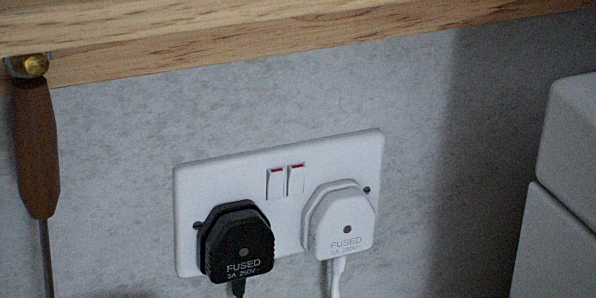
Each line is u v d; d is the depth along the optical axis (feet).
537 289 2.100
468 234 2.621
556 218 1.997
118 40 1.492
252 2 1.548
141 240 2.230
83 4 1.447
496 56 2.375
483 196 2.577
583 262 1.939
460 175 2.511
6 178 2.030
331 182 2.315
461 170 2.504
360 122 2.311
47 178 1.872
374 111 2.312
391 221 2.494
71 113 2.018
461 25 2.225
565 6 2.315
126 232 2.204
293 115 2.230
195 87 2.100
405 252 2.563
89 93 2.013
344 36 2.120
